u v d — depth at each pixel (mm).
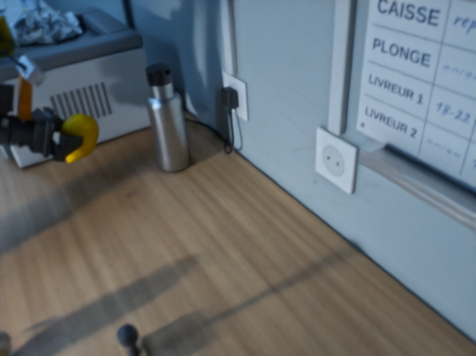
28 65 739
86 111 977
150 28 1177
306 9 603
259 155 887
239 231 751
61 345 589
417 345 552
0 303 656
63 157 789
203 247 725
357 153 614
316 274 659
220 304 626
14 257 737
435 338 558
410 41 461
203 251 717
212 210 803
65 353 578
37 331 610
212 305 626
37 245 758
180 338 584
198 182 880
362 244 689
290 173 804
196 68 1005
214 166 924
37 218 820
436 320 580
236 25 781
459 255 524
